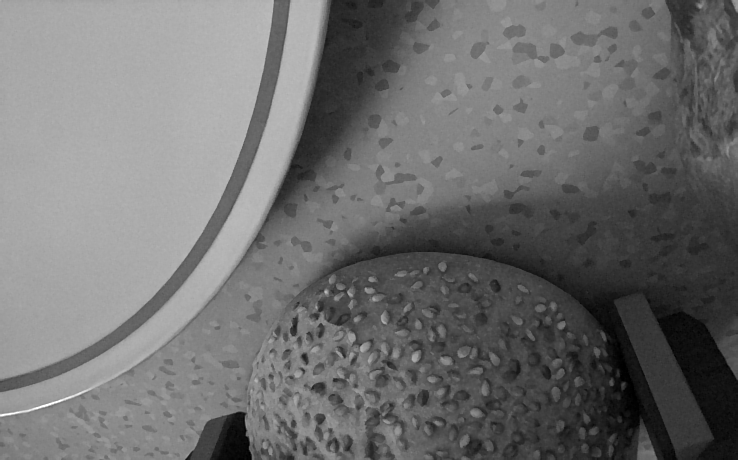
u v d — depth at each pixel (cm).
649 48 9.3
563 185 10.7
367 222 11.4
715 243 10.9
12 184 10.8
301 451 10.2
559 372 9.6
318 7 7.4
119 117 9.7
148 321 10.6
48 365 11.7
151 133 9.6
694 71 7.8
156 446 15.4
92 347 11.2
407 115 10.3
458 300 9.9
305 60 7.9
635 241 11.1
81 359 11.3
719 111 7.0
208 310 12.9
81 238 10.8
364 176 10.9
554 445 9.6
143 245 10.3
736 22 6.6
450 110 10.2
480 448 9.3
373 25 9.6
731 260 11.1
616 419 10.2
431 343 9.6
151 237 10.2
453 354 9.5
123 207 10.3
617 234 11.0
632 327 10.2
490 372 9.4
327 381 9.9
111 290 10.8
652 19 9.1
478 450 9.3
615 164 10.4
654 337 9.8
